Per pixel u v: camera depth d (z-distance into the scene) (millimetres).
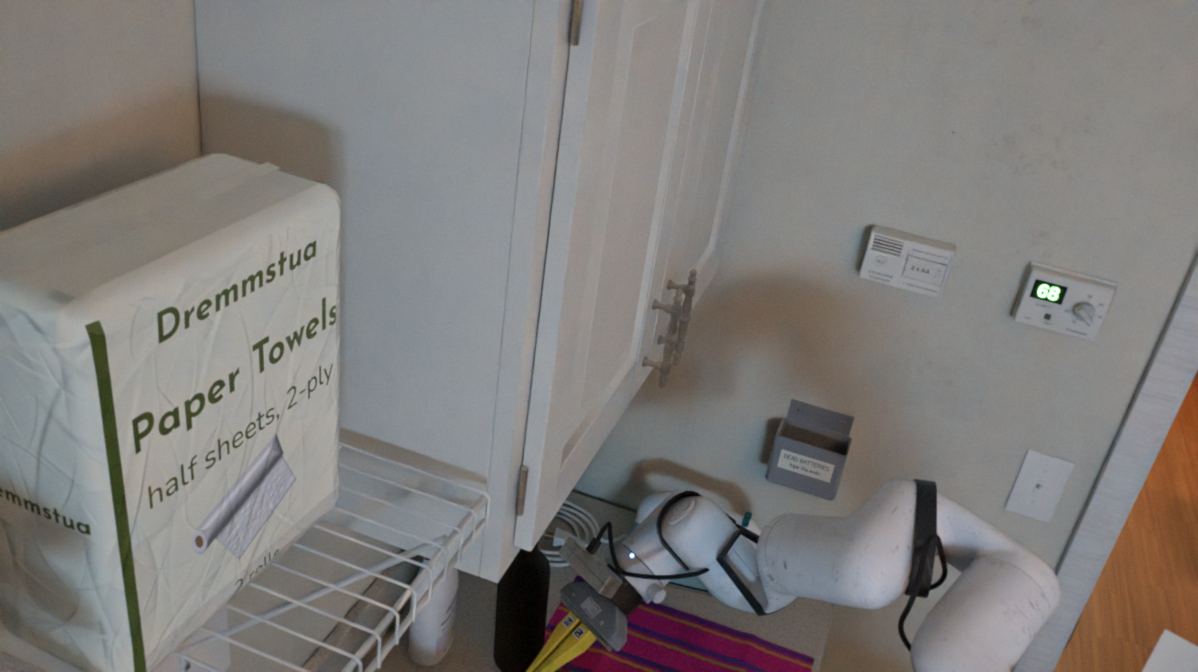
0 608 668
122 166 784
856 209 1493
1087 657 2981
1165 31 1264
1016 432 1552
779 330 1616
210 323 615
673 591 1684
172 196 654
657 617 1626
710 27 1067
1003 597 928
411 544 976
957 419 1576
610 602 1242
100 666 643
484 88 751
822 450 1605
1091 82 1317
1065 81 1327
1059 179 1380
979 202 1429
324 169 829
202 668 1096
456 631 1547
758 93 1471
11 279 538
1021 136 1374
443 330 856
